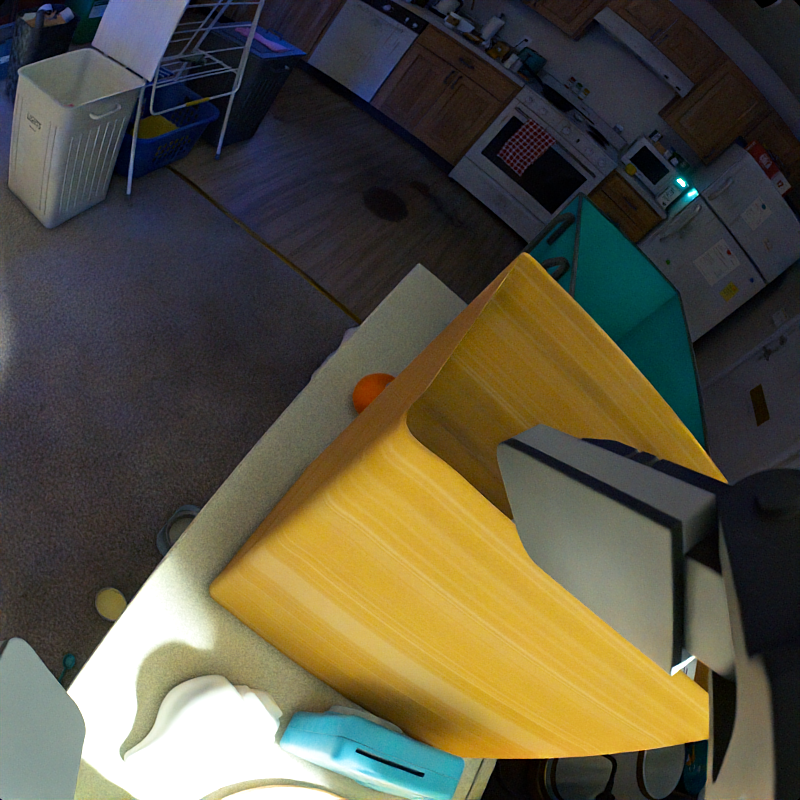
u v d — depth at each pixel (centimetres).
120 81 132.2
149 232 171.8
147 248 167.9
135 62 127.1
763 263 252.8
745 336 282.9
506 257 311.8
